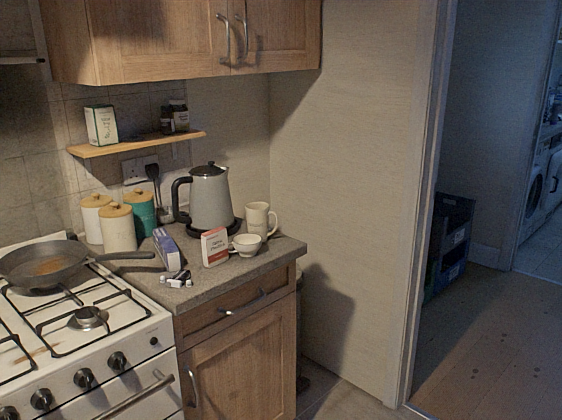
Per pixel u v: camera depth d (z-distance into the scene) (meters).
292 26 1.604
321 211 1.996
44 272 1.279
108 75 1.176
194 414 1.353
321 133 1.876
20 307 1.199
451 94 3.110
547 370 2.220
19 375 0.930
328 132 1.849
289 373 1.663
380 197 1.757
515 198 2.984
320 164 1.926
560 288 2.945
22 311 1.181
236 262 1.352
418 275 1.790
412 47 1.503
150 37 1.239
